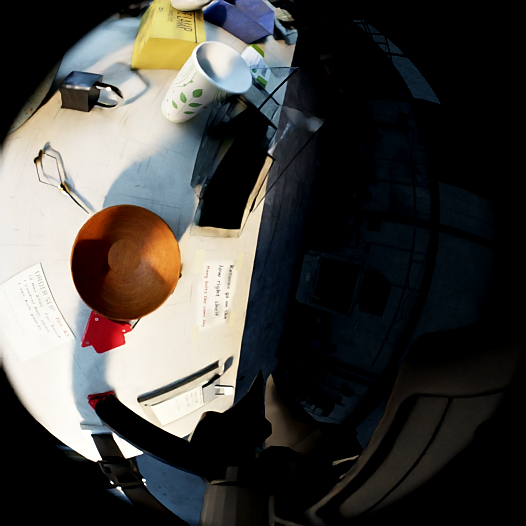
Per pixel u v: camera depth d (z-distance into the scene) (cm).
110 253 12.3
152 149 13.7
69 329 7.5
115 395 11.0
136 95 8.3
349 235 398.0
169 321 20.7
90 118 5.2
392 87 224.4
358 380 342.2
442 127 158.3
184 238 21.0
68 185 6.5
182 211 19.8
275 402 8.0
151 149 13.6
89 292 8.8
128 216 12.0
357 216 383.2
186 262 22.0
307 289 274.8
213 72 9.9
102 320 11.2
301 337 323.9
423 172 252.1
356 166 374.2
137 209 11.3
